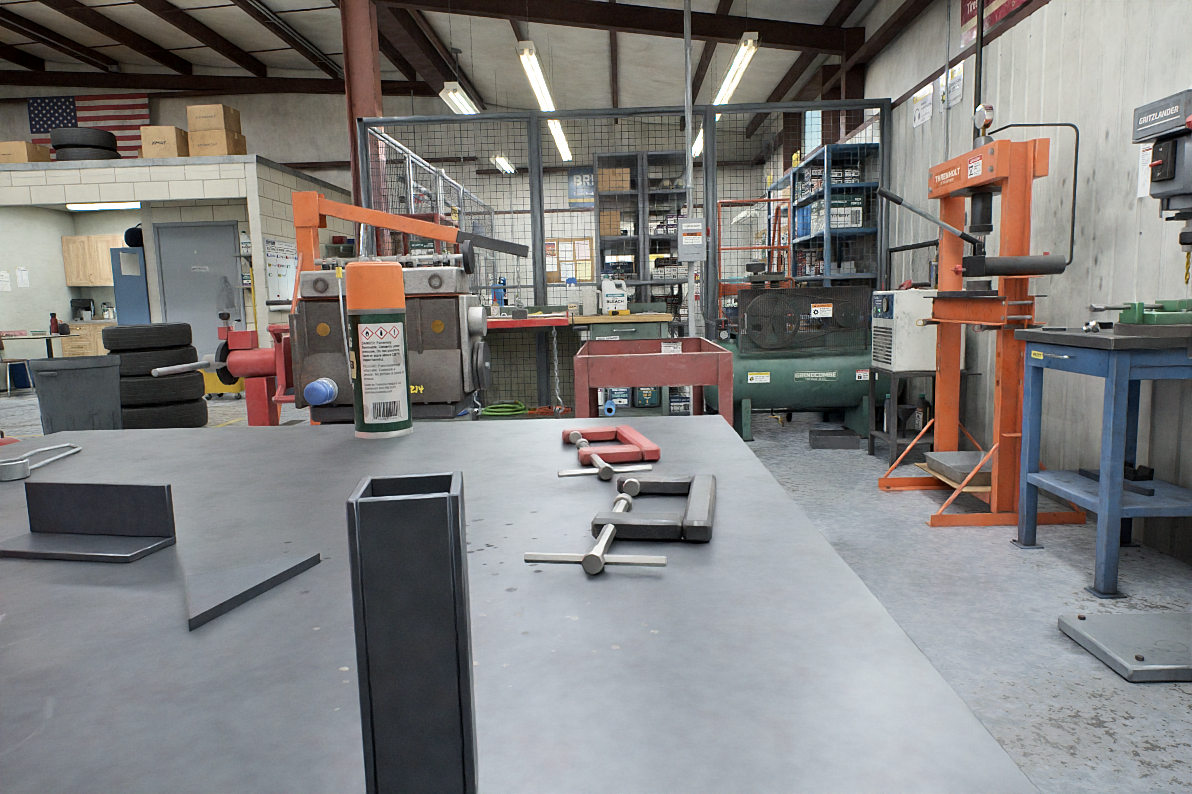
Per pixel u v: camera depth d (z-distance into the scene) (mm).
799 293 5393
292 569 438
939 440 3978
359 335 871
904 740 263
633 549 470
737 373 5401
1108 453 2530
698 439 820
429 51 9168
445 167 12179
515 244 3649
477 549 478
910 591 2673
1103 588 2581
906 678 305
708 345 2549
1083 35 3422
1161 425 2975
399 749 215
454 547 211
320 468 730
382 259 2391
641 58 8842
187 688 314
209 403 8571
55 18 10088
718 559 448
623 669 319
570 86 10396
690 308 5425
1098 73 3309
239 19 9884
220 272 9828
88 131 9297
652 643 342
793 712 282
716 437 828
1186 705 1906
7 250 10899
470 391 2362
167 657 342
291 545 497
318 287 2318
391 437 887
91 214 12214
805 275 6807
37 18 10147
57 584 438
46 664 339
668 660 325
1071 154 3520
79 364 5531
